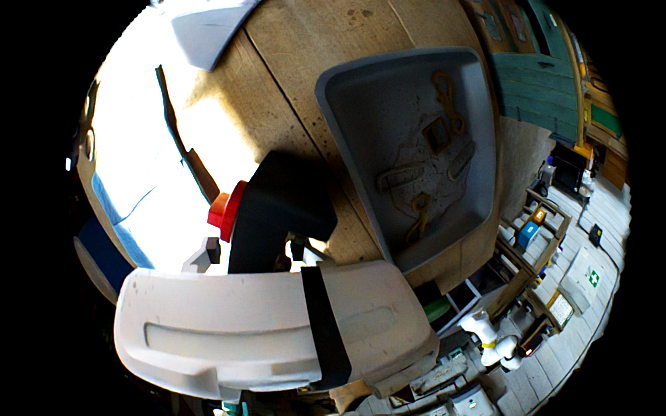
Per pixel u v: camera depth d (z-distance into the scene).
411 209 0.243
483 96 0.159
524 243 1.513
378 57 0.118
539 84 0.467
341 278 0.110
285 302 0.085
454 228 0.277
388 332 0.082
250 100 0.138
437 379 1.129
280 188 0.102
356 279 0.112
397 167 0.207
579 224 1.042
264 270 0.115
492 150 0.196
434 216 0.262
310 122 0.165
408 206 0.239
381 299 0.102
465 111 0.190
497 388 0.651
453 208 0.267
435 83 0.165
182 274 0.071
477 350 1.036
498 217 0.339
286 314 0.079
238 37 0.097
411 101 0.172
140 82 0.065
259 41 0.108
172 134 0.118
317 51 0.129
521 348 0.535
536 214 1.539
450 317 1.202
